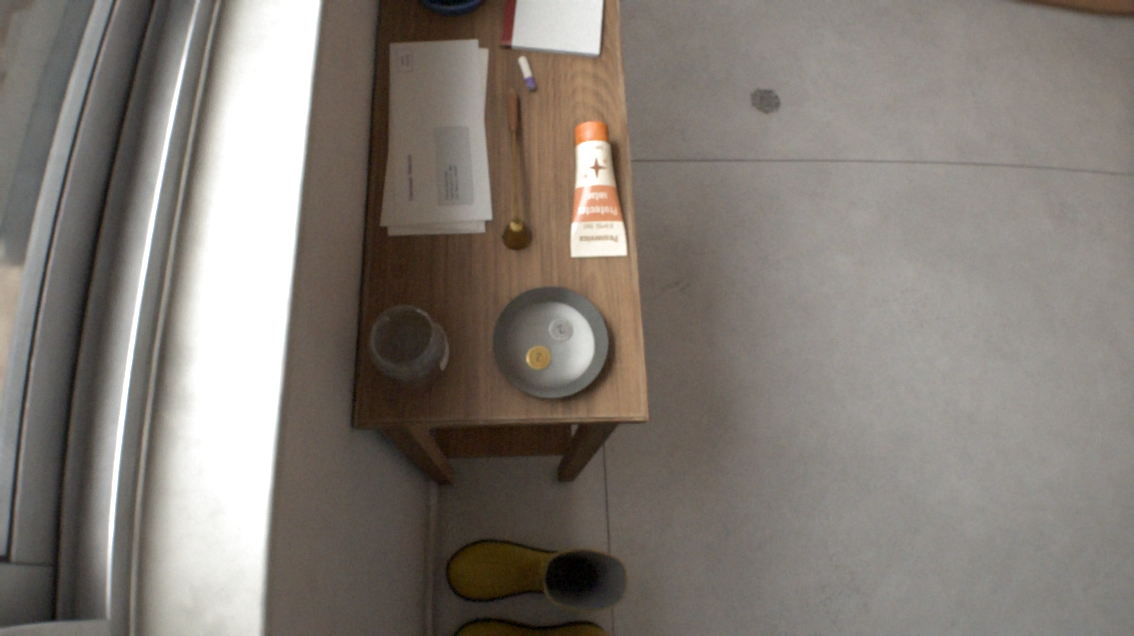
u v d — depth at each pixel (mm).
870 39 1919
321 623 605
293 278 483
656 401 1555
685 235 1693
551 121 859
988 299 1679
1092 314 1683
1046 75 1930
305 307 573
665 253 1674
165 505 428
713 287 1652
